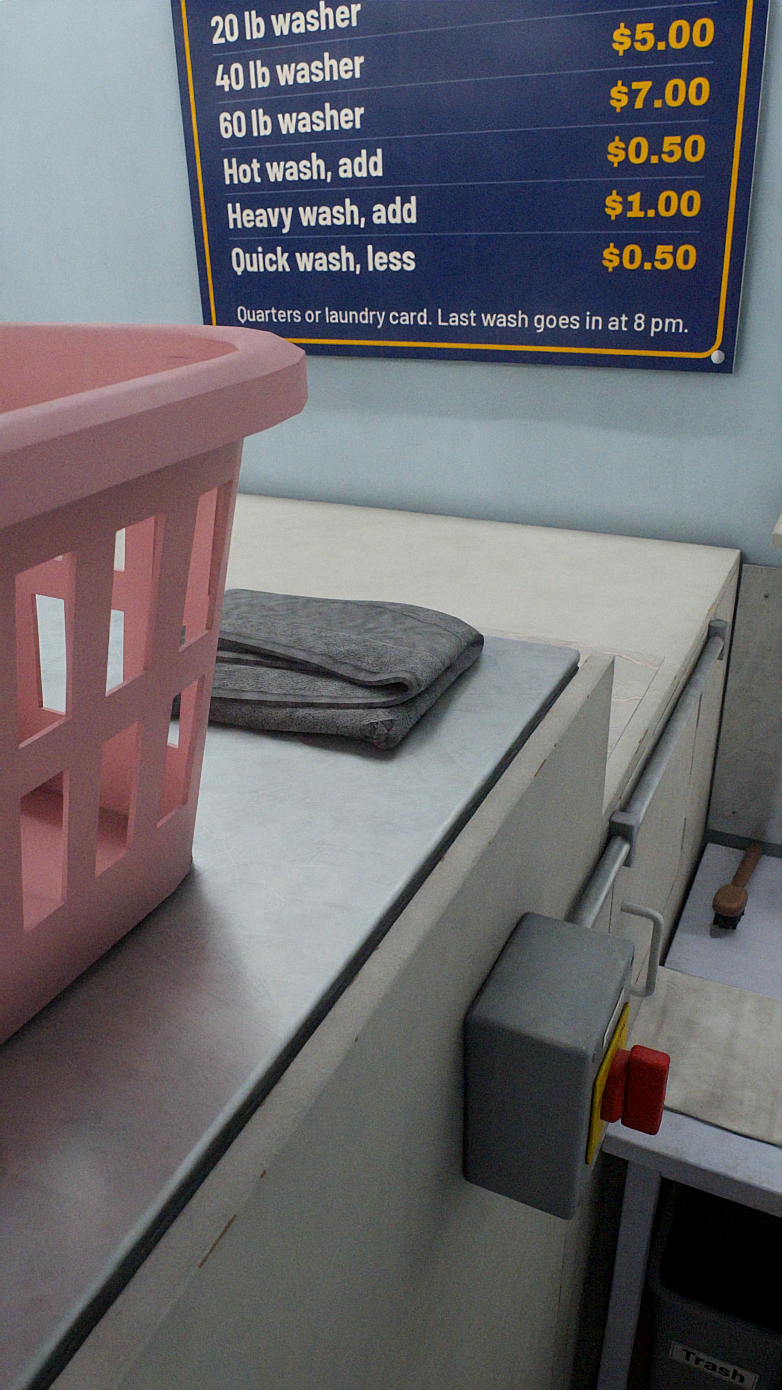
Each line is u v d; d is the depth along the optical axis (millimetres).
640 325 1246
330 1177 404
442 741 606
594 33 1127
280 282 1444
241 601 746
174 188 1475
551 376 1343
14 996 390
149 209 1509
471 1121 567
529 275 1281
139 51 1405
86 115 1488
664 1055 549
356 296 1401
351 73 1270
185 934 456
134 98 1441
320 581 1271
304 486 1599
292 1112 369
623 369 1296
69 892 398
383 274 1369
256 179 1392
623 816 811
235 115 1364
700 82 1101
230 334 423
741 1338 1263
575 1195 558
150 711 403
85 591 340
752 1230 1609
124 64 1424
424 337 1382
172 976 431
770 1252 1609
